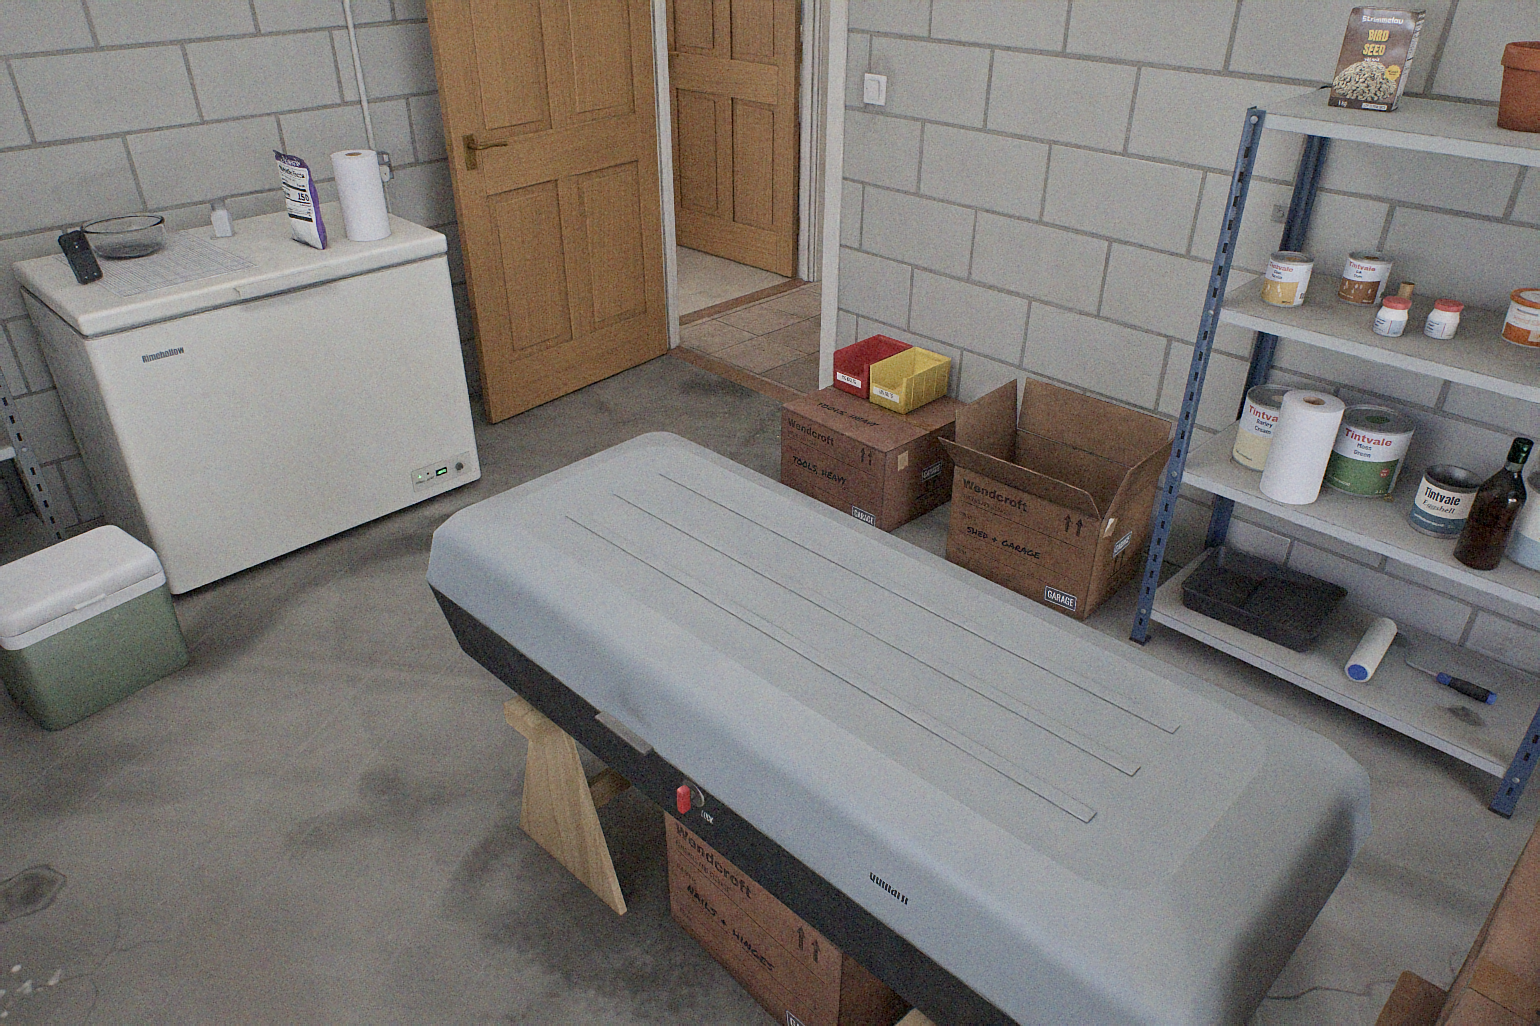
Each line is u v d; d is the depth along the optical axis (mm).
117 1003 1957
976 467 2976
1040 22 2882
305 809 2365
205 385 2848
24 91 2901
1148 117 2769
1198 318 2868
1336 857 1374
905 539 3328
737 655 1570
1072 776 1358
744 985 1974
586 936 2077
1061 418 3145
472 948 2058
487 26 3449
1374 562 2771
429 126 3733
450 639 2893
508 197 3739
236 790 2414
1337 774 1389
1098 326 3091
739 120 5326
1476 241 2352
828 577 1745
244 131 3322
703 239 5825
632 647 1623
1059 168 2997
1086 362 3162
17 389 3150
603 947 2059
